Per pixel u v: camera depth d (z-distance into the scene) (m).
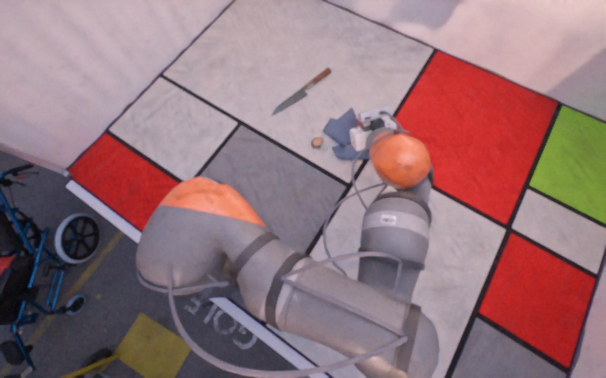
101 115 1.001
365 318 0.369
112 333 1.609
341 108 1.036
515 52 0.969
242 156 0.983
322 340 0.392
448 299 0.806
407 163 0.556
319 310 0.396
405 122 1.007
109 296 1.678
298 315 0.408
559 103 1.013
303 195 0.927
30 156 0.848
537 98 1.023
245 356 1.548
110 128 1.040
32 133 0.841
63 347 1.593
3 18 0.661
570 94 0.977
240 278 0.445
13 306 1.291
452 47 1.079
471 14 0.943
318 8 1.212
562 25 0.828
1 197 1.280
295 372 0.294
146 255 0.450
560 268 0.824
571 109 1.003
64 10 0.754
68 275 1.728
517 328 0.776
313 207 0.912
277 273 0.430
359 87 1.065
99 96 0.956
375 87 1.063
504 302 0.799
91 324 1.629
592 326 0.756
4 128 0.773
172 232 0.448
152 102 1.073
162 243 0.444
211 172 0.966
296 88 1.073
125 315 1.640
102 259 1.753
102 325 1.625
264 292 0.424
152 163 0.985
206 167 0.973
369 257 0.494
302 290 0.418
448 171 0.939
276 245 0.475
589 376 0.696
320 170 0.955
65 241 1.541
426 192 0.624
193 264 0.456
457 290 0.813
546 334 0.768
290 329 0.422
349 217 0.897
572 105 1.002
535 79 1.003
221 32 1.183
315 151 0.980
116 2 0.852
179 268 0.447
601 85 0.897
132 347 1.575
